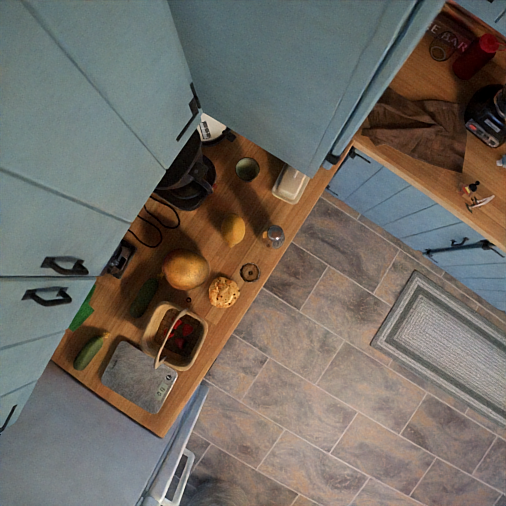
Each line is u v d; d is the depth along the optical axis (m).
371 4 0.288
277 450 2.087
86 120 0.441
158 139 0.668
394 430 2.094
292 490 2.074
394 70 0.387
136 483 0.915
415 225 1.692
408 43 0.335
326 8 0.324
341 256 2.151
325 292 2.139
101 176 0.560
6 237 0.422
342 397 2.106
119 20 0.378
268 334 2.125
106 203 0.629
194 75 0.665
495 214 1.245
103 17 0.353
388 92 1.266
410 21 0.310
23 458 0.741
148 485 0.954
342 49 0.369
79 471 0.824
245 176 1.201
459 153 1.255
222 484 2.015
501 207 1.246
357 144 1.269
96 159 0.518
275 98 0.571
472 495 2.067
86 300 1.207
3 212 0.393
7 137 0.335
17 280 0.499
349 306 2.135
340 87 0.439
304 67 0.443
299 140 0.673
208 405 2.101
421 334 2.120
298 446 2.089
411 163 1.253
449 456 2.084
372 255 2.151
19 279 0.504
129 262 1.217
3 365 0.583
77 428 0.980
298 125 0.616
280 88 0.531
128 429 1.144
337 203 2.167
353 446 2.089
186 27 0.508
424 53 1.278
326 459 2.084
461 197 1.248
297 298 2.137
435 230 1.594
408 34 0.324
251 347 2.121
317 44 0.385
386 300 2.137
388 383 2.110
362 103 0.487
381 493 2.071
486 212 1.245
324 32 0.360
